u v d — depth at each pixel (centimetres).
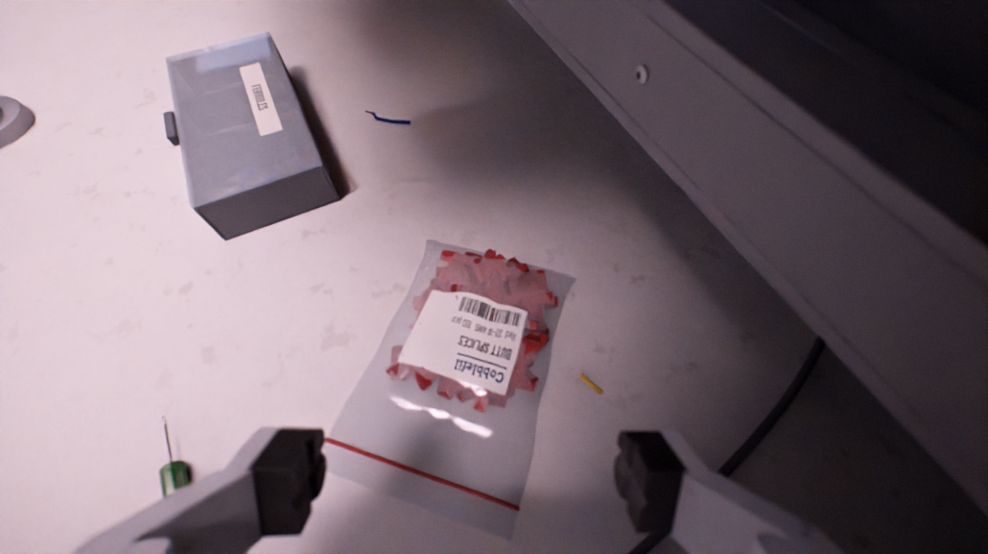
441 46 31.6
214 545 8.0
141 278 21.4
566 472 16.4
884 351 9.4
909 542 15.1
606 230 22.5
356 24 33.3
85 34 33.0
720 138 11.4
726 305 20.1
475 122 27.1
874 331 9.5
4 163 25.7
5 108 27.1
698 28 10.7
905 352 9.0
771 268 11.4
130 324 20.0
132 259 22.0
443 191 24.1
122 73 30.3
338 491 16.2
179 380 18.6
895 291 8.7
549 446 16.9
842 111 9.0
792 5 11.2
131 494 16.3
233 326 19.9
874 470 16.3
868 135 8.6
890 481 16.1
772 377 18.2
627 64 13.7
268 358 19.0
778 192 10.4
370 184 24.5
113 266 21.8
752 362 18.6
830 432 17.1
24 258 22.1
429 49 31.4
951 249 7.6
